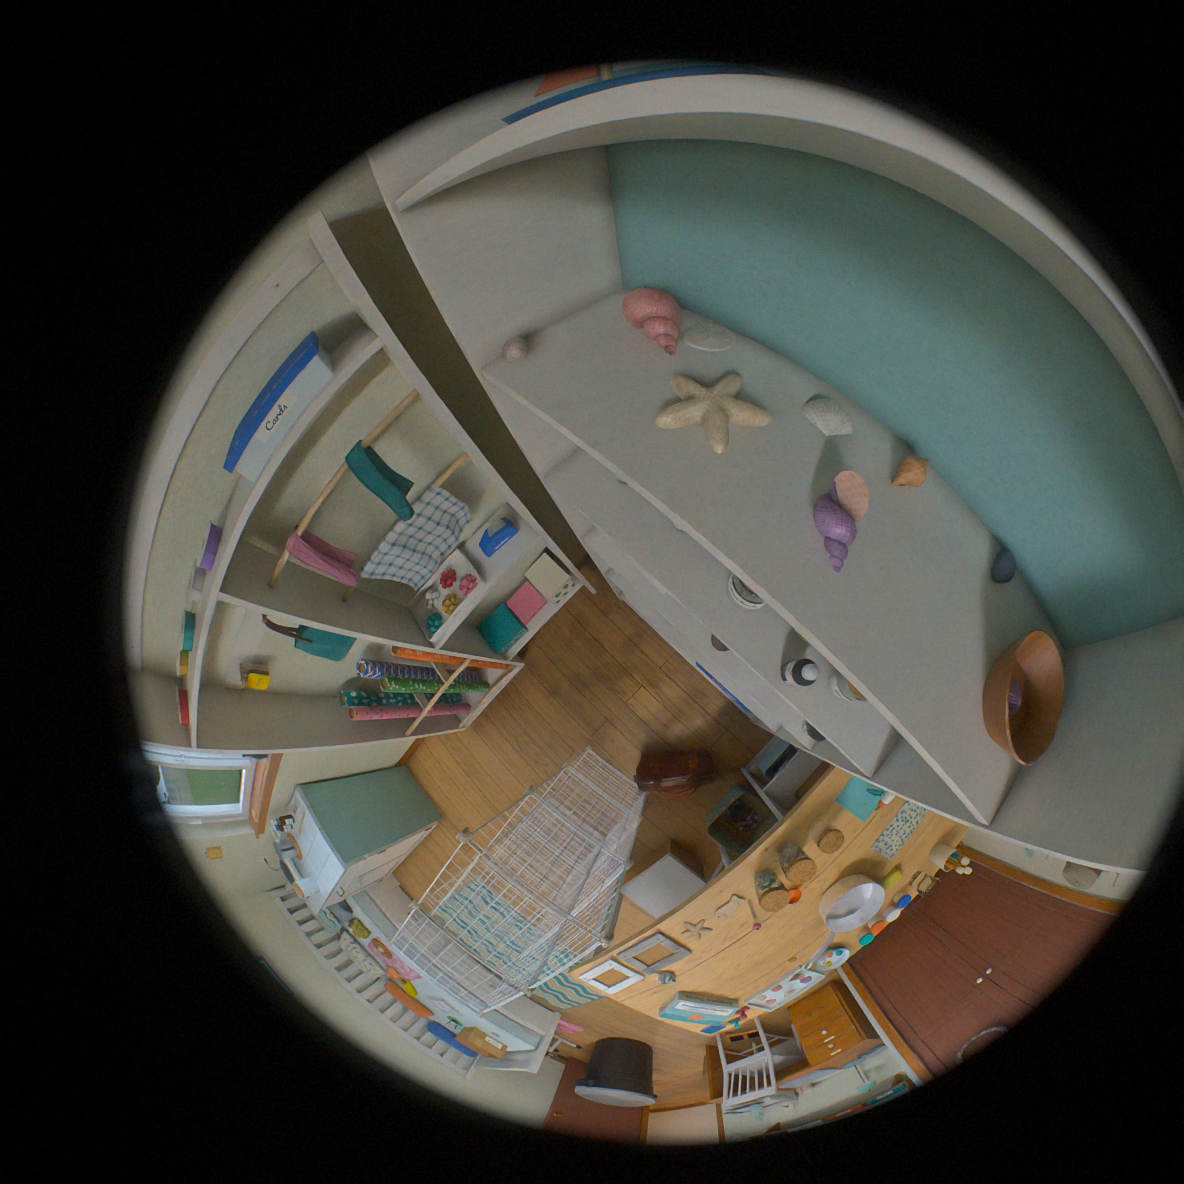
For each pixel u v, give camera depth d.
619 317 0.363
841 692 0.537
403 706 1.004
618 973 0.641
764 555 0.278
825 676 0.544
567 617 1.697
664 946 0.669
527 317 0.333
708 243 0.242
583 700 1.603
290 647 0.524
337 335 0.242
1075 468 0.134
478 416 0.669
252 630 0.376
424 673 1.081
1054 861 0.394
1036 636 0.210
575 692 1.612
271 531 0.349
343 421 0.382
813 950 0.649
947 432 0.251
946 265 0.107
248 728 0.333
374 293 0.238
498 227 0.180
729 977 0.633
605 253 0.309
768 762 1.354
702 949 0.675
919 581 0.271
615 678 1.626
